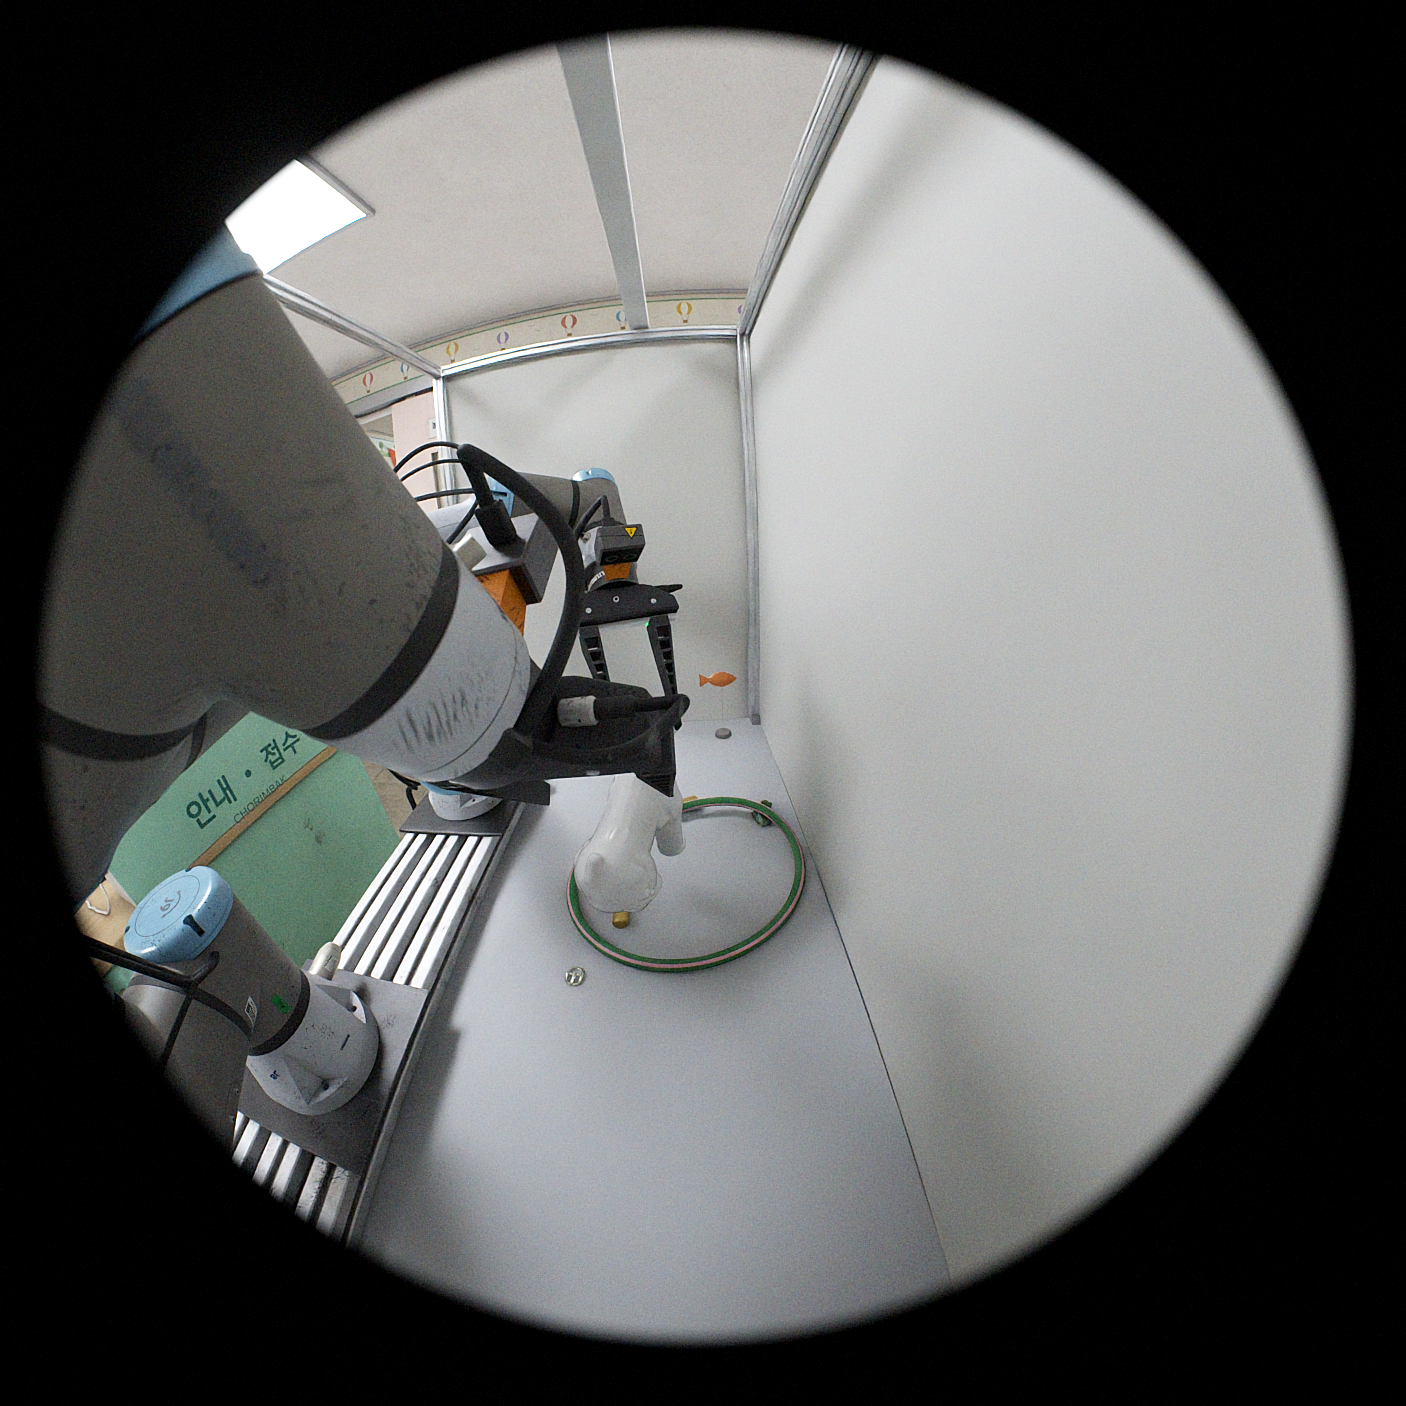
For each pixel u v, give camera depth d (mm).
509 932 401
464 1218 127
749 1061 269
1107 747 102
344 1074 172
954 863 198
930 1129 163
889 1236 116
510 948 381
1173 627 74
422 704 80
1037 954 124
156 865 358
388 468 63
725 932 403
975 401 143
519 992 331
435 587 76
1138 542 82
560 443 647
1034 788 140
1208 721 63
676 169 653
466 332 1427
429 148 391
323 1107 148
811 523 417
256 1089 139
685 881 477
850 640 347
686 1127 217
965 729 192
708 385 618
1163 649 78
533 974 353
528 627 782
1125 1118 52
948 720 208
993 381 127
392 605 64
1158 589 78
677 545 734
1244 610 50
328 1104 152
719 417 643
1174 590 72
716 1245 129
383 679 68
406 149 365
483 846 482
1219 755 59
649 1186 172
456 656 85
